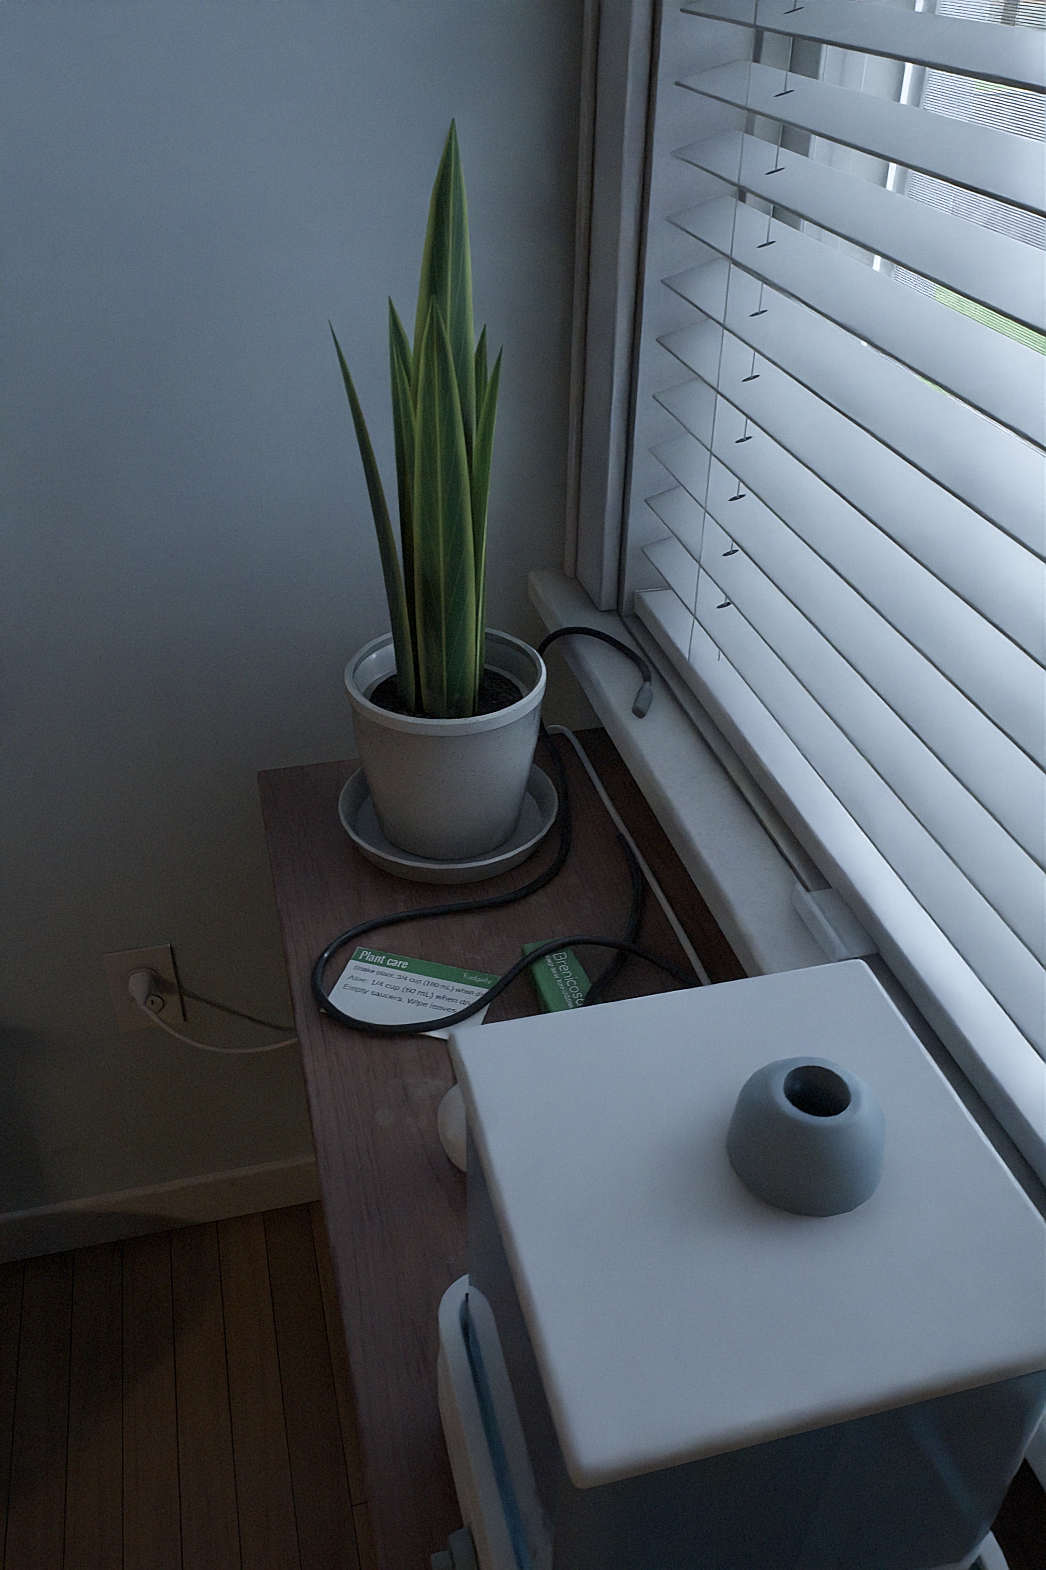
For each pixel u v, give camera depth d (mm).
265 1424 1392
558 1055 462
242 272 999
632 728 975
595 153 979
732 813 886
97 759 1207
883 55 631
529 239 1040
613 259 971
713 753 955
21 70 890
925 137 646
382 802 956
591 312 1040
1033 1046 618
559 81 980
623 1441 347
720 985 493
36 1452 1363
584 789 1065
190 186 956
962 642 667
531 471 1154
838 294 738
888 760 738
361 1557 1283
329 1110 780
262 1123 1540
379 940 907
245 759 1248
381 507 848
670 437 1041
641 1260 393
